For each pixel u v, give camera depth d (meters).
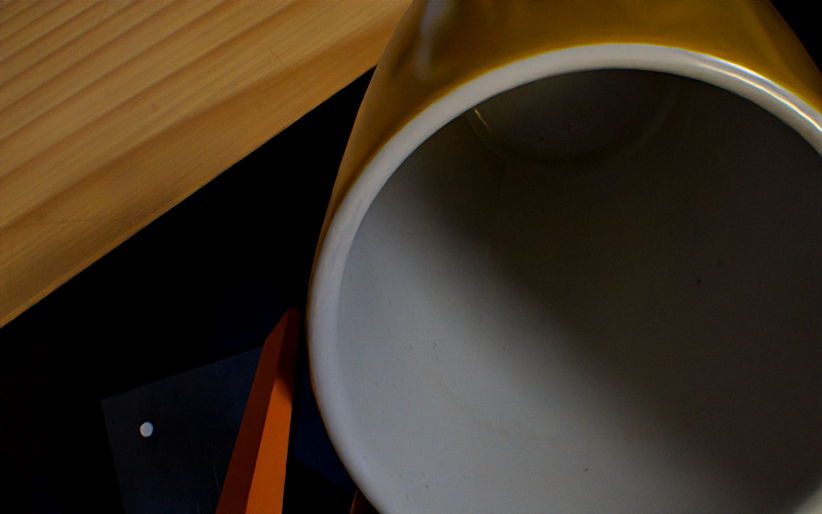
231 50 0.455
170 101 0.443
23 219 0.418
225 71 0.454
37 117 0.418
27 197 0.418
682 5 0.134
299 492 1.305
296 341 0.175
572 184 0.244
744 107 0.204
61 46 0.421
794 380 0.171
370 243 0.182
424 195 0.217
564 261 0.230
